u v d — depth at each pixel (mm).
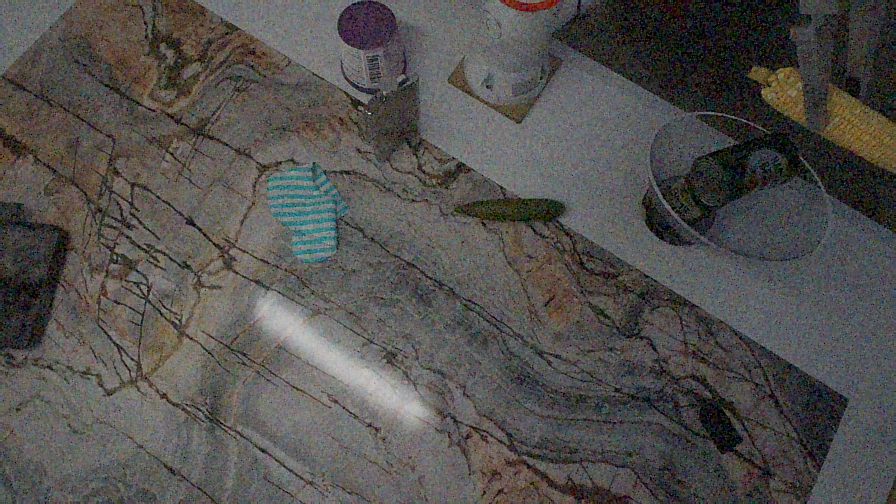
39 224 762
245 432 729
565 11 718
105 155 833
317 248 800
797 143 1906
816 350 786
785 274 817
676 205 766
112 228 801
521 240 817
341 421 737
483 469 726
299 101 870
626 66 1969
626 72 1962
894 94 1979
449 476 722
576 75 902
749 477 734
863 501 730
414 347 768
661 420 751
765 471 736
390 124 762
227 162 837
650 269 813
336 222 815
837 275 820
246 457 720
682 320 791
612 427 746
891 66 2013
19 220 800
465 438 736
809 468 739
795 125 1926
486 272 802
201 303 775
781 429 753
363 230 813
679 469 734
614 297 798
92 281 778
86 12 905
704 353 779
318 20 915
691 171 690
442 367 762
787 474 736
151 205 813
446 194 834
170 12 910
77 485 703
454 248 810
